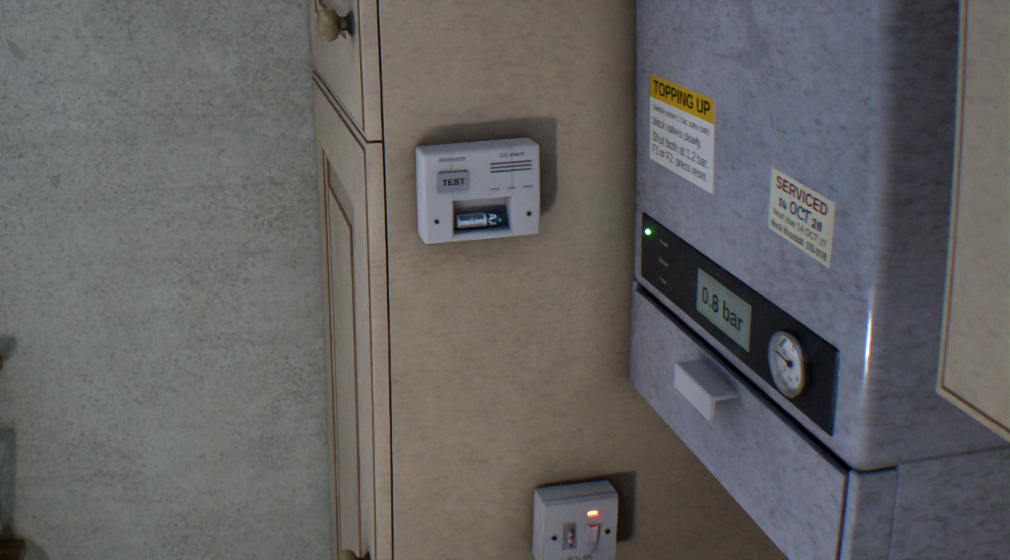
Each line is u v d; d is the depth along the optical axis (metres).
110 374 1.539
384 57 1.025
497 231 1.012
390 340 1.062
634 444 1.078
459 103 1.030
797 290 0.730
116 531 1.573
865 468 0.658
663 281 0.964
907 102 0.623
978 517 0.661
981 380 0.508
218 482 1.562
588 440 1.077
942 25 0.616
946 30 0.617
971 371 0.516
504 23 1.020
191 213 1.507
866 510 0.659
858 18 0.642
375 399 1.072
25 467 1.559
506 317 1.059
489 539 1.092
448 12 1.019
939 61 0.619
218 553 1.578
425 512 1.087
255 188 1.503
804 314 0.721
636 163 1.026
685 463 1.081
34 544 1.576
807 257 0.716
